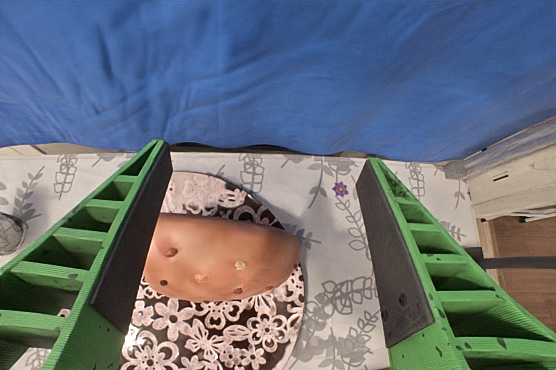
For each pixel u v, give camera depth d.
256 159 0.409
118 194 0.070
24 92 0.252
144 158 0.077
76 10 0.165
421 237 0.064
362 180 0.087
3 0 0.159
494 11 0.180
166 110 0.316
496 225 1.350
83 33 0.182
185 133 0.378
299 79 0.269
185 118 0.340
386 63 0.223
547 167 0.588
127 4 0.172
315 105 0.307
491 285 0.051
